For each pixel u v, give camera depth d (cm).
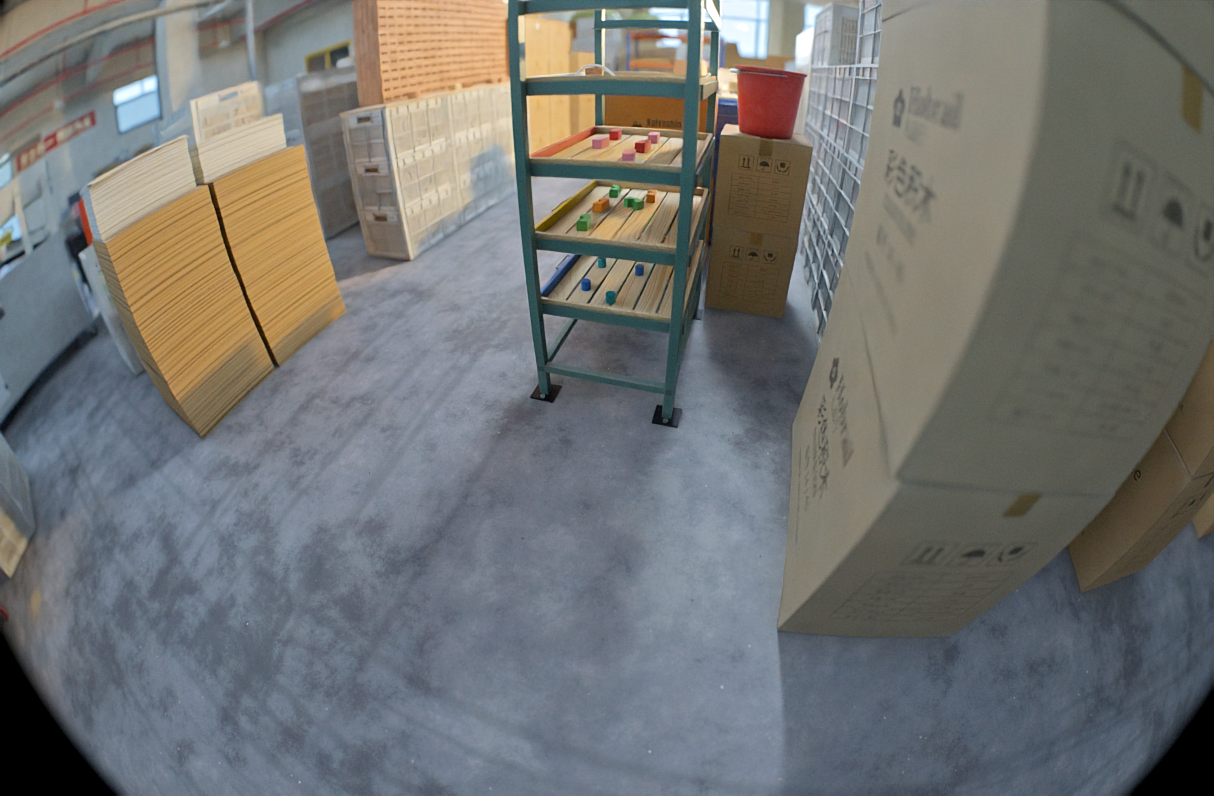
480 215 282.5
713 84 106.4
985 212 30.9
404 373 144.6
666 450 119.6
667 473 112.7
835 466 72.0
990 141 29.4
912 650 62.9
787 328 171.6
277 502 92.2
